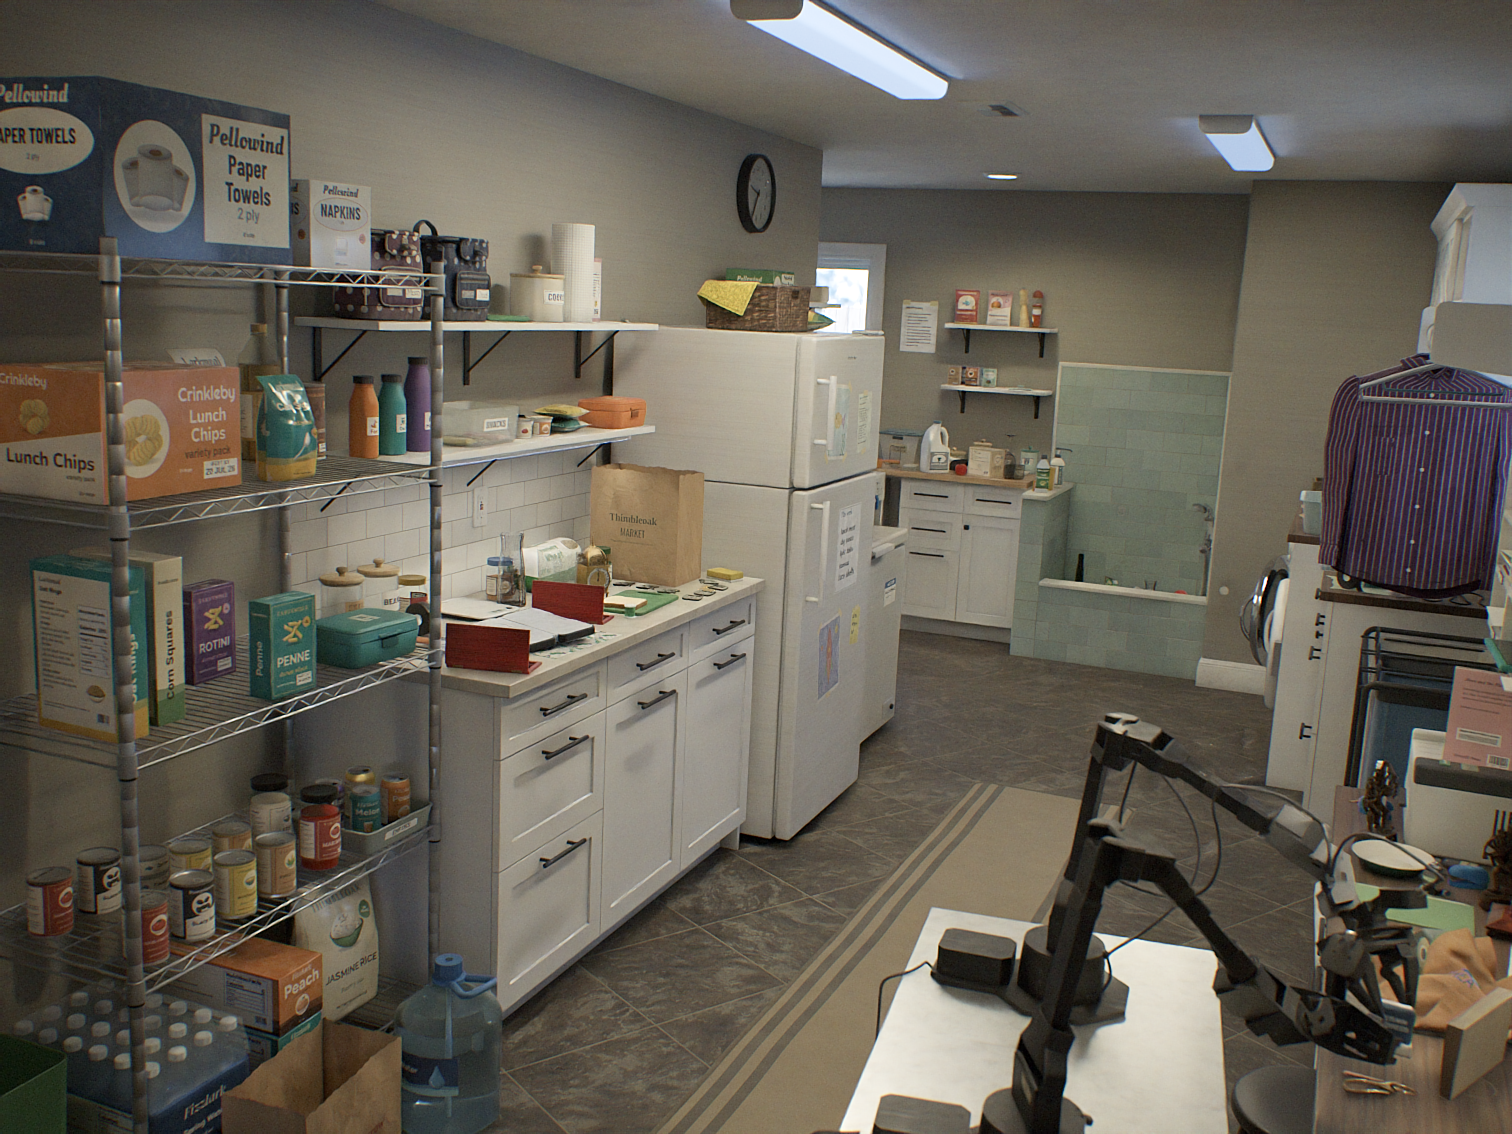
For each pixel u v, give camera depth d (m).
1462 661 4.362
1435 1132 1.861
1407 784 3.053
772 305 4.543
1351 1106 1.914
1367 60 3.590
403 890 3.406
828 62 4.006
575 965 3.854
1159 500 7.844
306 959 2.936
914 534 7.882
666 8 3.362
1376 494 4.549
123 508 2.331
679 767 4.164
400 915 3.421
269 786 3.004
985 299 8.050
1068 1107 1.748
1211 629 7.071
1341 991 1.787
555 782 3.507
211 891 2.655
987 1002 2.176
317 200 2.838
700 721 4.287
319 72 3.312
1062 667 7.366
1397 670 4.199
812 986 3.791
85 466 2.400
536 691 3.356
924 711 6.442
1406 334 6.539
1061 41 3.534
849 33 3.402
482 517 4.118
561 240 4.141
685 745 4.185
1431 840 2.827
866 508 5.067
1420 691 3.908
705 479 4.619
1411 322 6.523
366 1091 2.693
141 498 2.476
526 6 3.418
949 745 5.957
